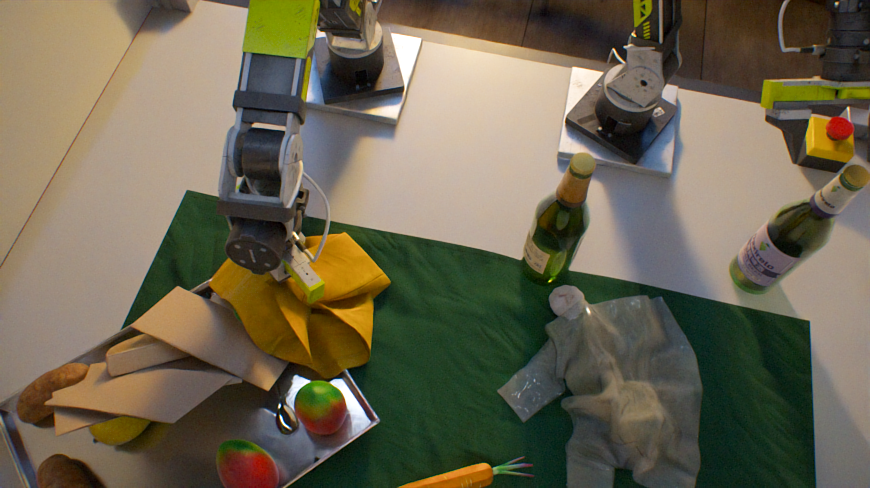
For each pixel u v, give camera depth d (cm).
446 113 115.7
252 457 81.4
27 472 85.4
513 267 102.2
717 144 114.0
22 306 97.4
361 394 90.0
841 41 75.6
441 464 88.6
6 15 91.4
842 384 95.0
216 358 87.1
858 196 109.9
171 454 88.2
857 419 92.7
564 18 228.2
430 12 227.9
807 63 221.5
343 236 100.2
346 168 109.9
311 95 114.6
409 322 97.7
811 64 221.4
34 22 96.8
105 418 77.7
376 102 114.2
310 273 81.3
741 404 93.2
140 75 118.0
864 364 96.5
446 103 116.7
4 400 88.5
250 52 70.5
